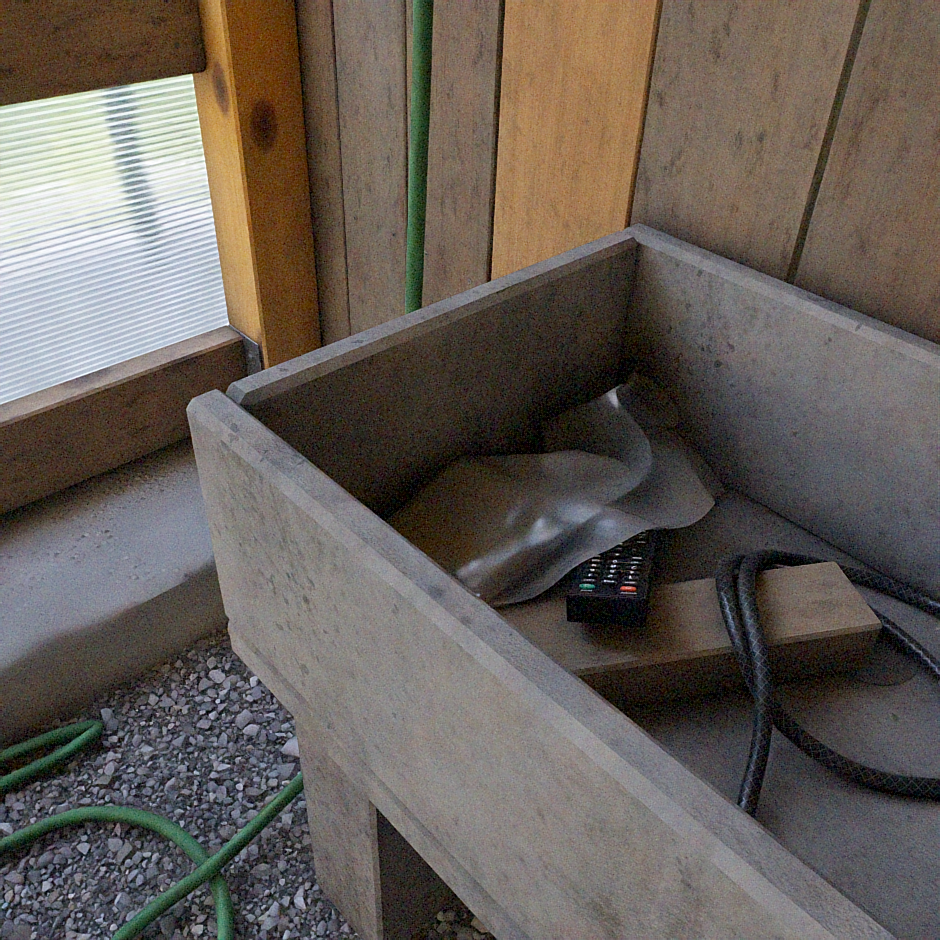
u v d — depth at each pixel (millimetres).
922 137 634
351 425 653
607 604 603
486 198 983
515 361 754
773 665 646
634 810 374
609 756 379
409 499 743
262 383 589
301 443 627
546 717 398
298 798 1018
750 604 626
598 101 824
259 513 552
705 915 367
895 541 732
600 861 413
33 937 892
